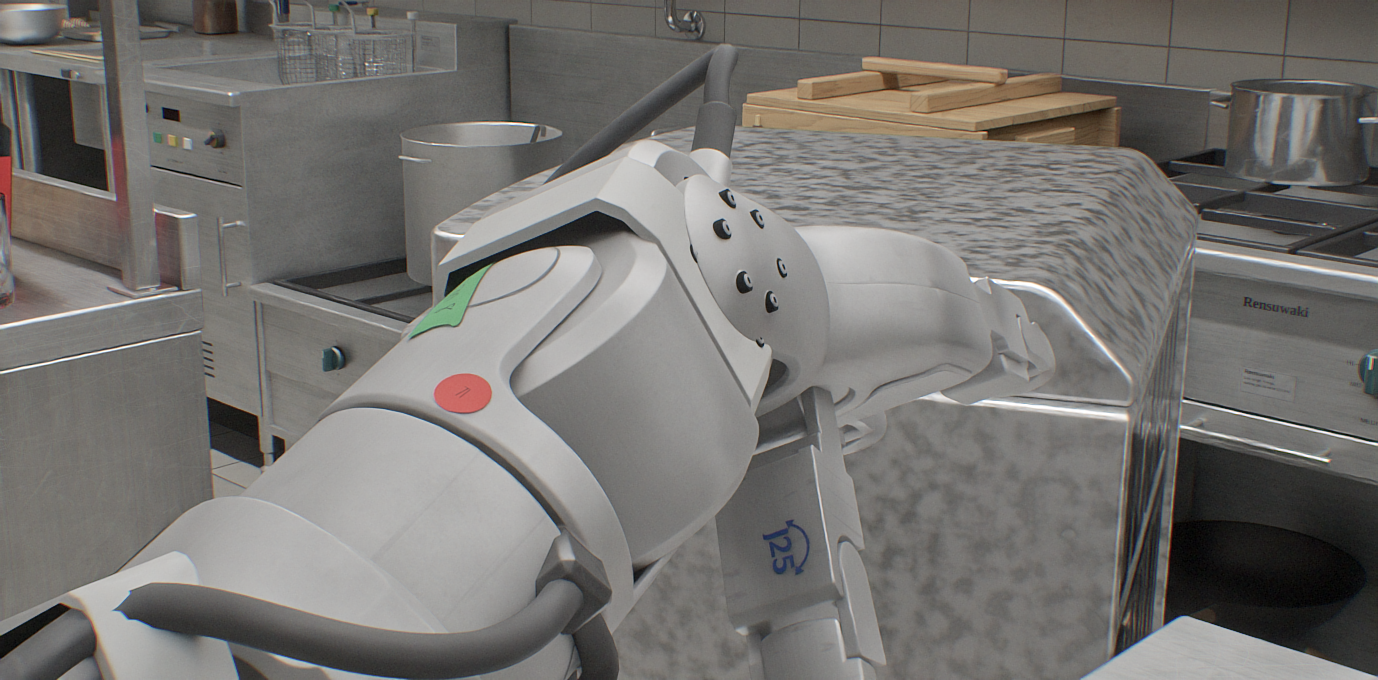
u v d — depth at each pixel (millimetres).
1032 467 1299
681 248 314
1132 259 1525
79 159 5139
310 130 3548
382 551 239
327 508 243
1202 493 2907
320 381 3416
